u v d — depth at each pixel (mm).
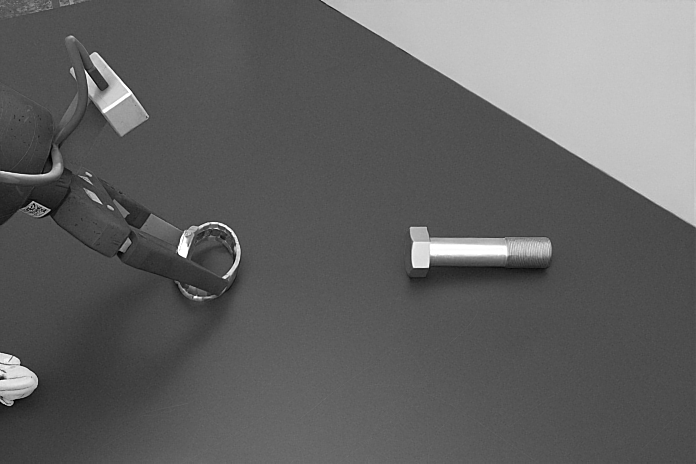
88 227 662
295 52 1157
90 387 685
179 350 717
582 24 888
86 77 672
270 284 783
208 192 898
